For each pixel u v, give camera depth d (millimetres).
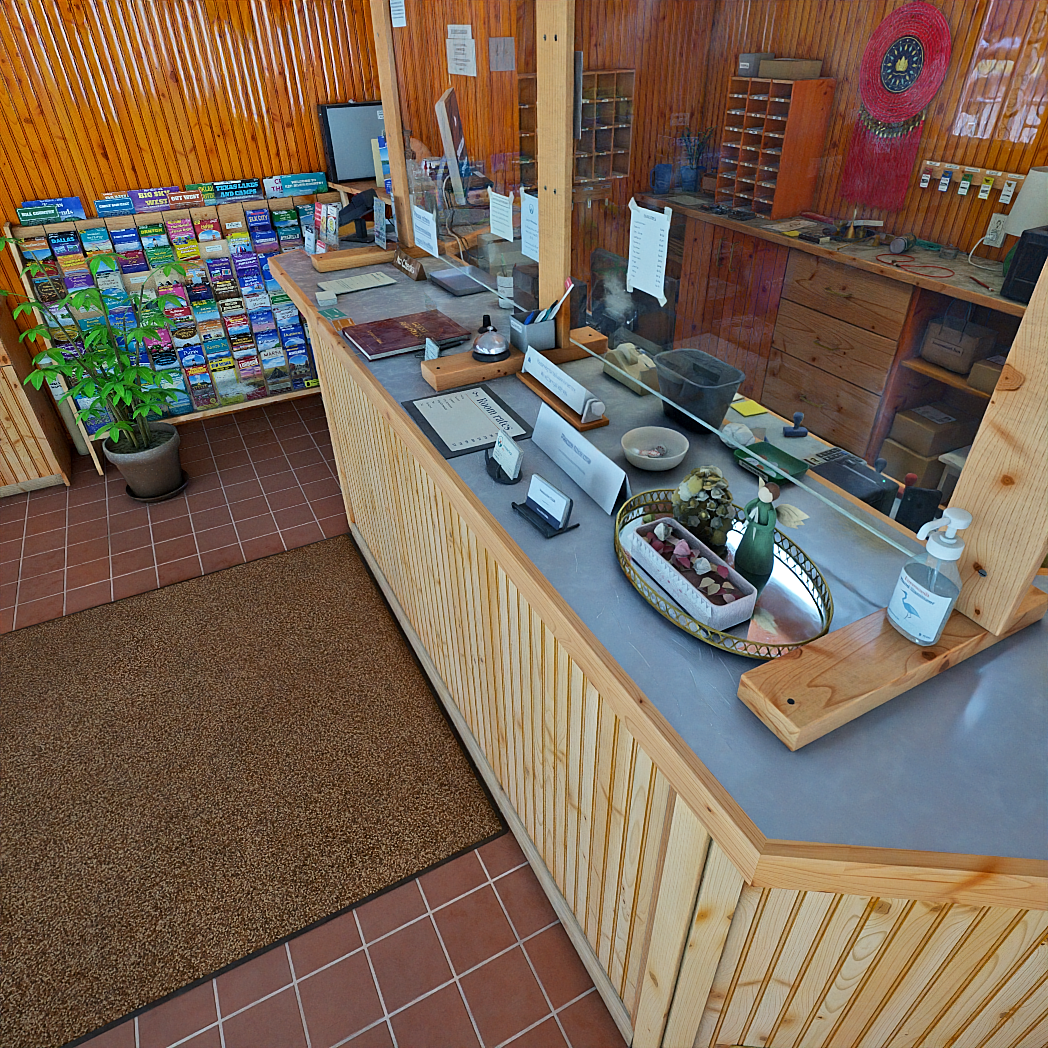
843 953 1039
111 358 2795
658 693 817
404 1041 1455
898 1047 1206
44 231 3023
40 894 1710
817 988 1109
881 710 791
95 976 1559
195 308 3275
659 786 994
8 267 3075
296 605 2543
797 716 740
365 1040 1458
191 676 2275
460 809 1872
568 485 1184
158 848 1800
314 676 2264
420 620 2211
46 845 1813
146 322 3225
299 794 1918
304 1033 1471
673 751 753
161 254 3199
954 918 950
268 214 3351
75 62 2838
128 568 2750
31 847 1809
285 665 2305
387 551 2383
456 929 1633
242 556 2797
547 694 1316
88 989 1538
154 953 1595
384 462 2020
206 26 2967
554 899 1647
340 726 2101
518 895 1693
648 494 1157
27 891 1717
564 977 1547
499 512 1123
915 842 665
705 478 1015
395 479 1954
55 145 2940
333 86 3289
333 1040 1459
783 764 736
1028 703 795
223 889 1711
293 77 3201
